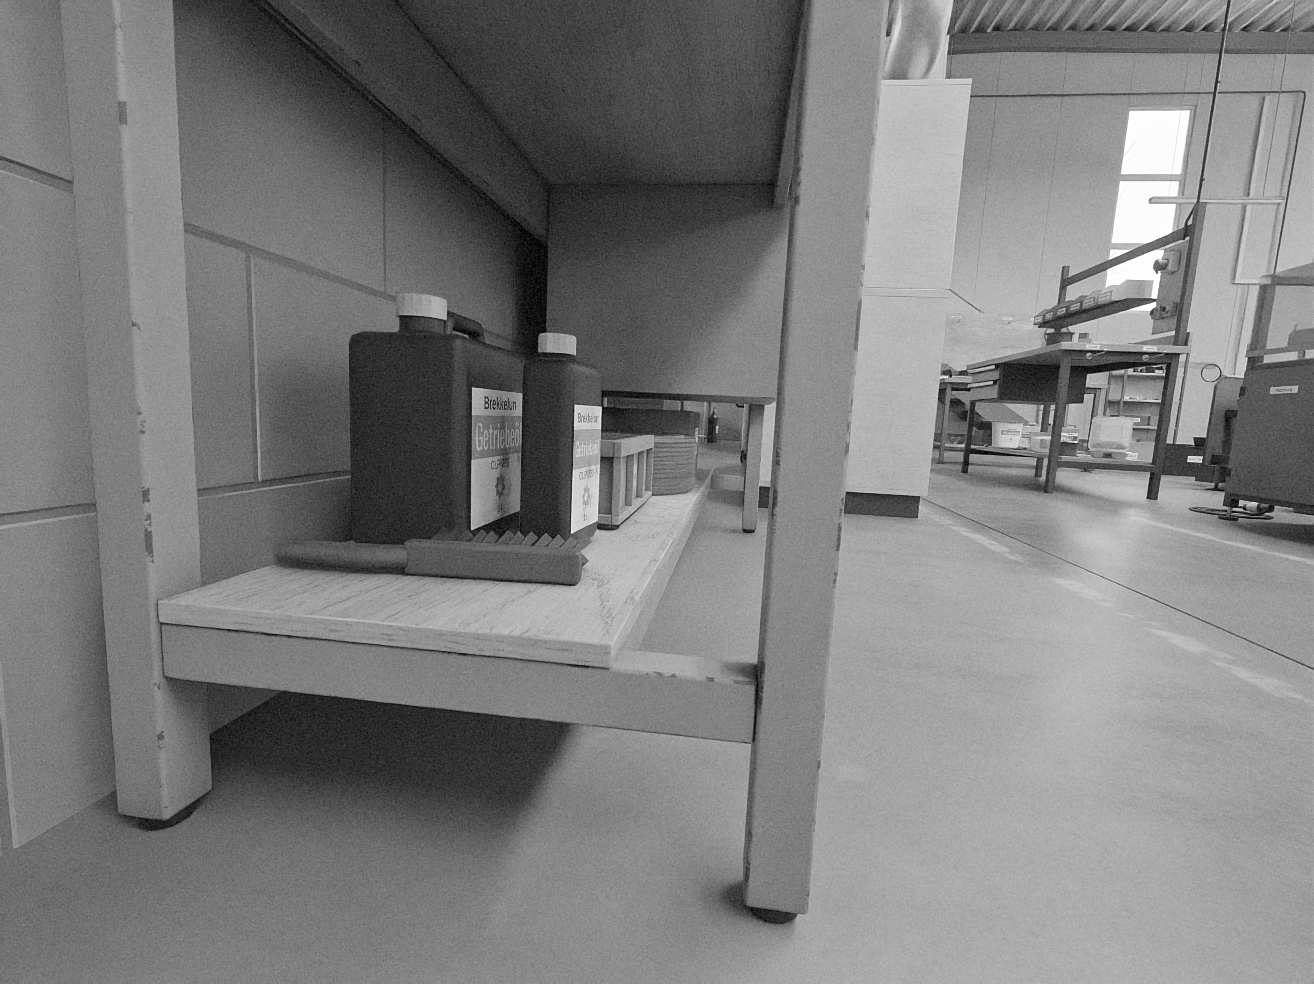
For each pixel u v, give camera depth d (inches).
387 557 21.48
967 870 19.17
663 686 16.33
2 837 17.84
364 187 32.28
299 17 23.00
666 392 51.27
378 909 16.60
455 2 28.31
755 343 49.84
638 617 21.83
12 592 17.62
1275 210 378.11
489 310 48.85
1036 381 170.95
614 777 23.15
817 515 15.10
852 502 94.40
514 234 53.14
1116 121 383.37
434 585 20.78
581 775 23.18
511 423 29.18
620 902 17.25
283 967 14.78
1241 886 19.06
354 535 25.45
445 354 23.88
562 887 17.69
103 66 16.09
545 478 25.60
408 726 26.08
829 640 15.46
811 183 14.19
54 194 18.04
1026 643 40.17
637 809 21.34
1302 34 360.77
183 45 21.73
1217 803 23.39
